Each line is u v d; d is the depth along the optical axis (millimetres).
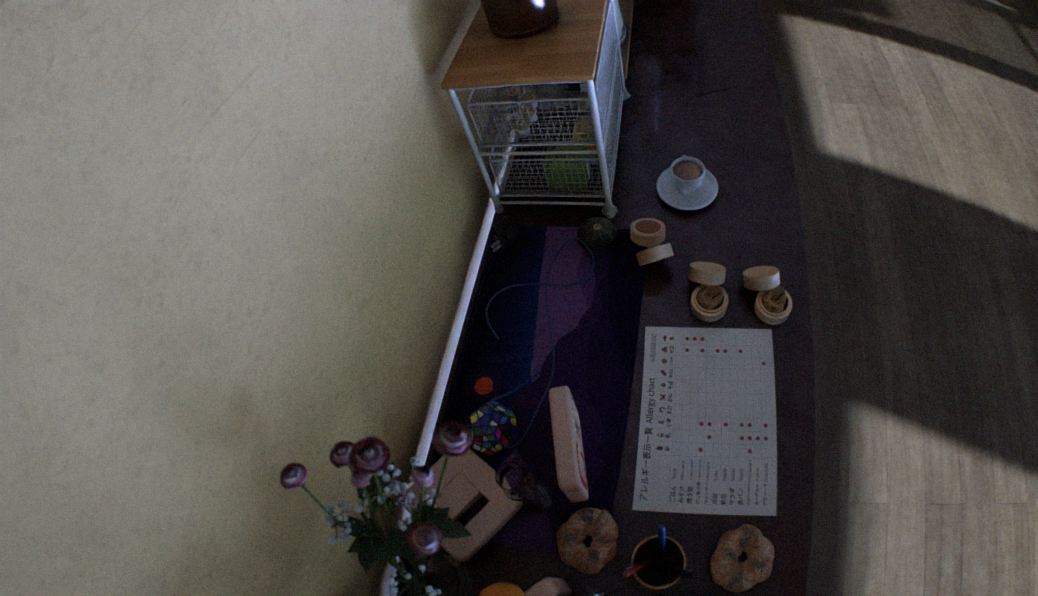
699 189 940
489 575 697
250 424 480
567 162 933
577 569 673
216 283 432
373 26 623
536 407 814
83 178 293
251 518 476
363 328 673
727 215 905
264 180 479
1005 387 1385
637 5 1331
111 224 321
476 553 718
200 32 372
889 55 2338
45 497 265
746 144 978
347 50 579
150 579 348
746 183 930
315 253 568
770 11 2746
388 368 740
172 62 352
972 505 1248
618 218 961
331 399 612
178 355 393
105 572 306
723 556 607
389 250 723
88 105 287
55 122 264
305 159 536
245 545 465
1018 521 1155
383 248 707
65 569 272
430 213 833
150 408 364
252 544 475
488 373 865
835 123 2182
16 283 250
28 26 227
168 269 379
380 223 695
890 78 2249
